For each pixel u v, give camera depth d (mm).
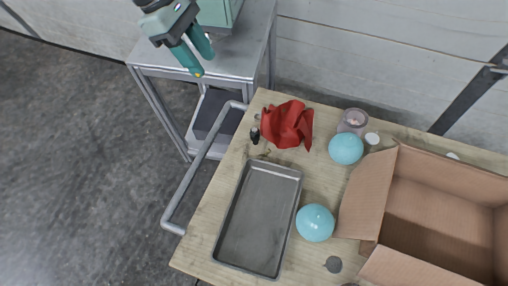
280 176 678
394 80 1211
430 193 646
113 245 1343
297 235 615
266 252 596
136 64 887
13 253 1340
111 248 1336
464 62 1019
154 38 447
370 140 721
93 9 1526
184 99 1754
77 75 1887
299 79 1415
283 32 1210
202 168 1522
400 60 1117
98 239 1358
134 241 1349
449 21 915
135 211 1420
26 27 1949
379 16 996
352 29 1080
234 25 863
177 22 442
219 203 655
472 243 590
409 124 1404
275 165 657
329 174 681
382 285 529
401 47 1067
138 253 1322
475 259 575
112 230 1377
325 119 758
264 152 716
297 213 638
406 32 1008
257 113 763
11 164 1573
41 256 1327
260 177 679
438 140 716
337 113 766
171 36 433
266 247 601
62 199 1462
